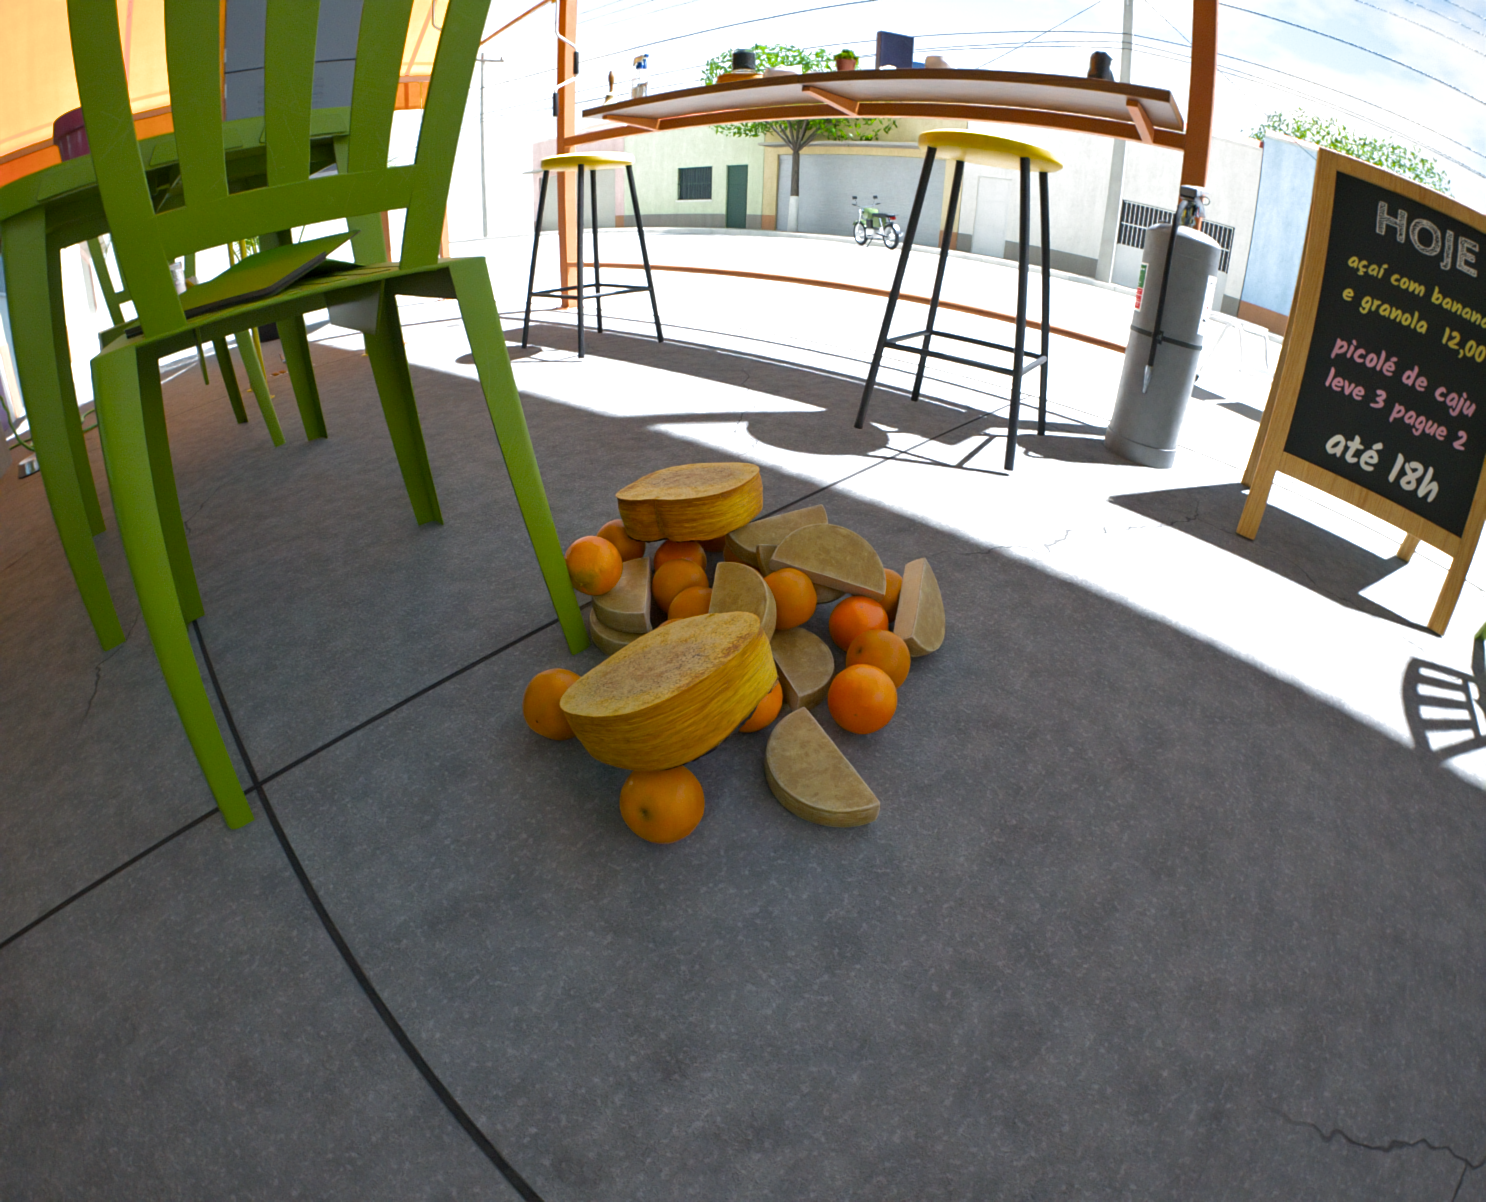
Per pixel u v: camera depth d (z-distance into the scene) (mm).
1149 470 1435
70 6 133
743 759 635
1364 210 772
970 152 1083
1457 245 644
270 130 319
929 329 1549
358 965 423
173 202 896
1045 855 538
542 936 467
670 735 495
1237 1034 370
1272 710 698
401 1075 357
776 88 1613
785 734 623
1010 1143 334
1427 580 1092
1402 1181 212
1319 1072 321
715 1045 403
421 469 979
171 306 349
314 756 599
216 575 896
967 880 520
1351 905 446
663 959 459
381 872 498
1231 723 679
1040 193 1180
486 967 439
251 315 654
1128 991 420
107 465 356
